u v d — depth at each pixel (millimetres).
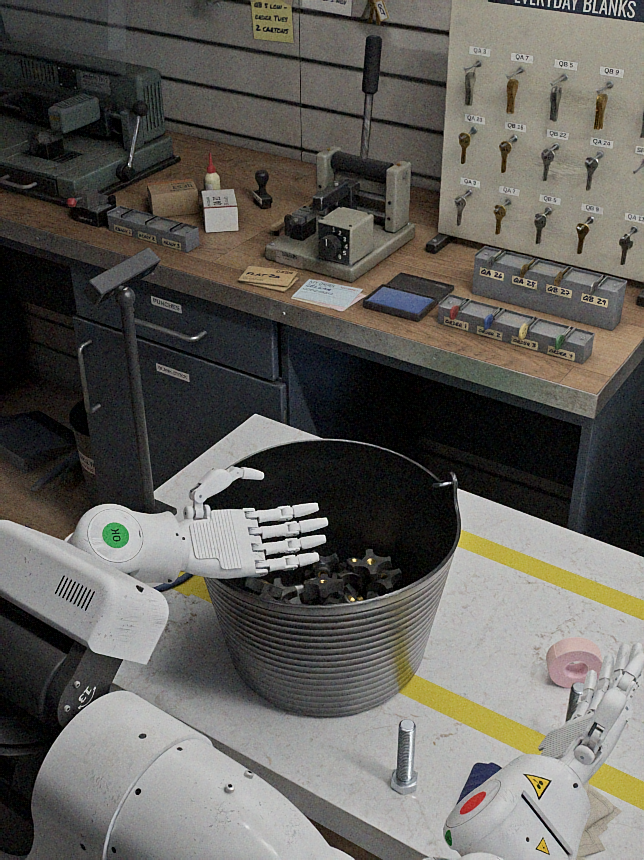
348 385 2323
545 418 2453
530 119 1940
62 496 2988
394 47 2280
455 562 1652
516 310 1932
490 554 1666
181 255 2126
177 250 2145
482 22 1904
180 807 647
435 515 1455
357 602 1249
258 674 1382
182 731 697
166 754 676
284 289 1995
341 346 1992
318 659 1313
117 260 2148
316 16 2346
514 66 1910
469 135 1977
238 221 2258
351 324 1902
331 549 1582
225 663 1485
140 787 660
